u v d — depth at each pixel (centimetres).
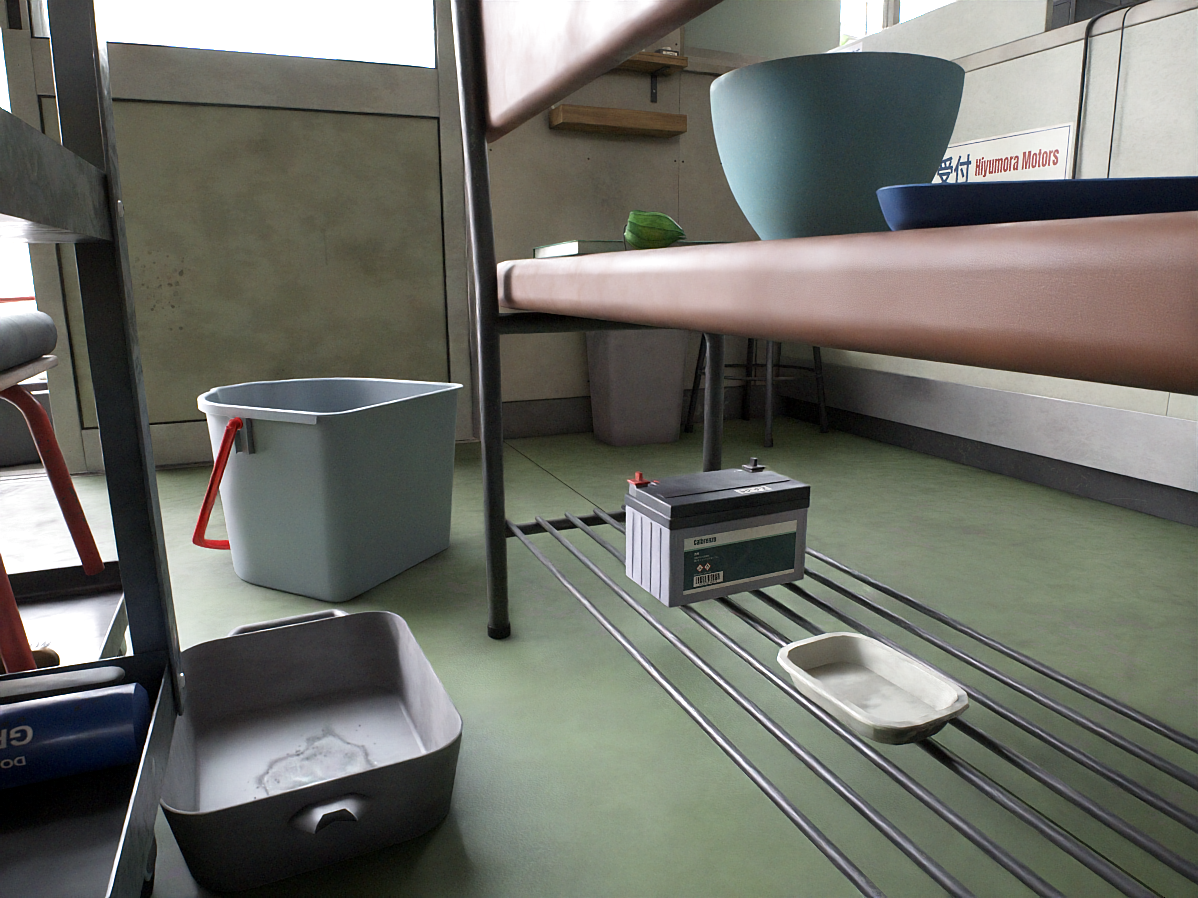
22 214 28.8
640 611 65.5
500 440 87.0
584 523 93.6
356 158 179.5
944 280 28.8
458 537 127.6
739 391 231.5
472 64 77.6
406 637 76.7
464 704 77.3
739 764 44.8
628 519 71.1
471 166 79.9
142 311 168.2
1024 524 132.5
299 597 103.4
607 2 49.8
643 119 193.0
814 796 63.0
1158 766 43.8
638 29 47.2
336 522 98.4
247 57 165.6
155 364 171.3
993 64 155.3
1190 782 42.1
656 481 71.3
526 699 78.2
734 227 220.4
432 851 57.0
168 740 47.9
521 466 175.7
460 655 87.5
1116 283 22.7
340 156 178.0
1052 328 24.8
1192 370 21.2
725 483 70.5
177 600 102.2
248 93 167.1
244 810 50.6
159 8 340.8
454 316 194.8
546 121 193.3
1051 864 54.8
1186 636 89.9
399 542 110.3
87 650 69.5
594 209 202.8
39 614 77.0
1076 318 24.0
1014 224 27.4
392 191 184.1
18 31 148.4
